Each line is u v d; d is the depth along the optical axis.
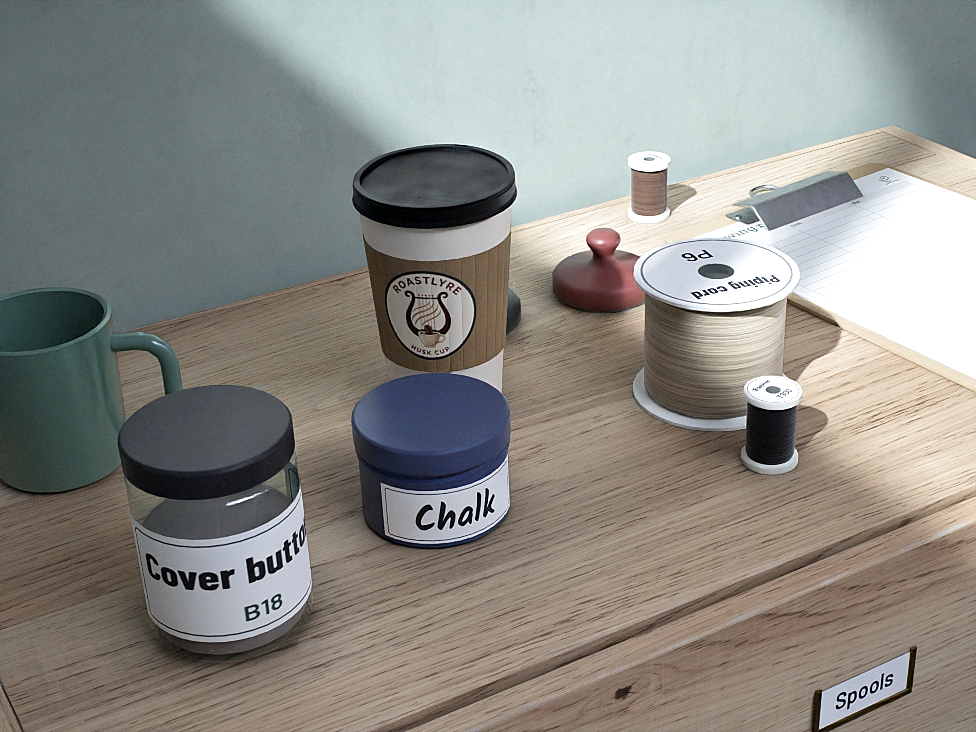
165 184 1.039
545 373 0.973
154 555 0.714
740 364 0.892
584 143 1.199
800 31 1.261
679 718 0.770
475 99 1.133
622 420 0.920
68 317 0.899
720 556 0.799
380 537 0.825
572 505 0.844
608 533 0.820
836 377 0.955
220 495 0.690
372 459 0.798
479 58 1.121
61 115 0.985
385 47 1.079
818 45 1.277
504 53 1.130
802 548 0.802
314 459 0.895
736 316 0.877
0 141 0.972
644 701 0.751
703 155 1.264
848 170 1.235
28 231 1.005
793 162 1.262
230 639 0.728
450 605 0.772
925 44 1.337
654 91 1.212
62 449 0.858
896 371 0.958
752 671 0.784
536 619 0.760
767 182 1.228
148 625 0.767
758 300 0.872
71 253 1.026
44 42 0.961
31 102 0.972
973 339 0.981
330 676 0.728
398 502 0.803
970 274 1.061
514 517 0.837
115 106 1.000
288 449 0.712
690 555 0.801
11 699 0.723
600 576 0.788
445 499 0.798
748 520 0.826
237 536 0.702
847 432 0.899
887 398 0.930
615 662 0.737
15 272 1.012
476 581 0.788
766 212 1.143
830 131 1.323
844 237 1.122
